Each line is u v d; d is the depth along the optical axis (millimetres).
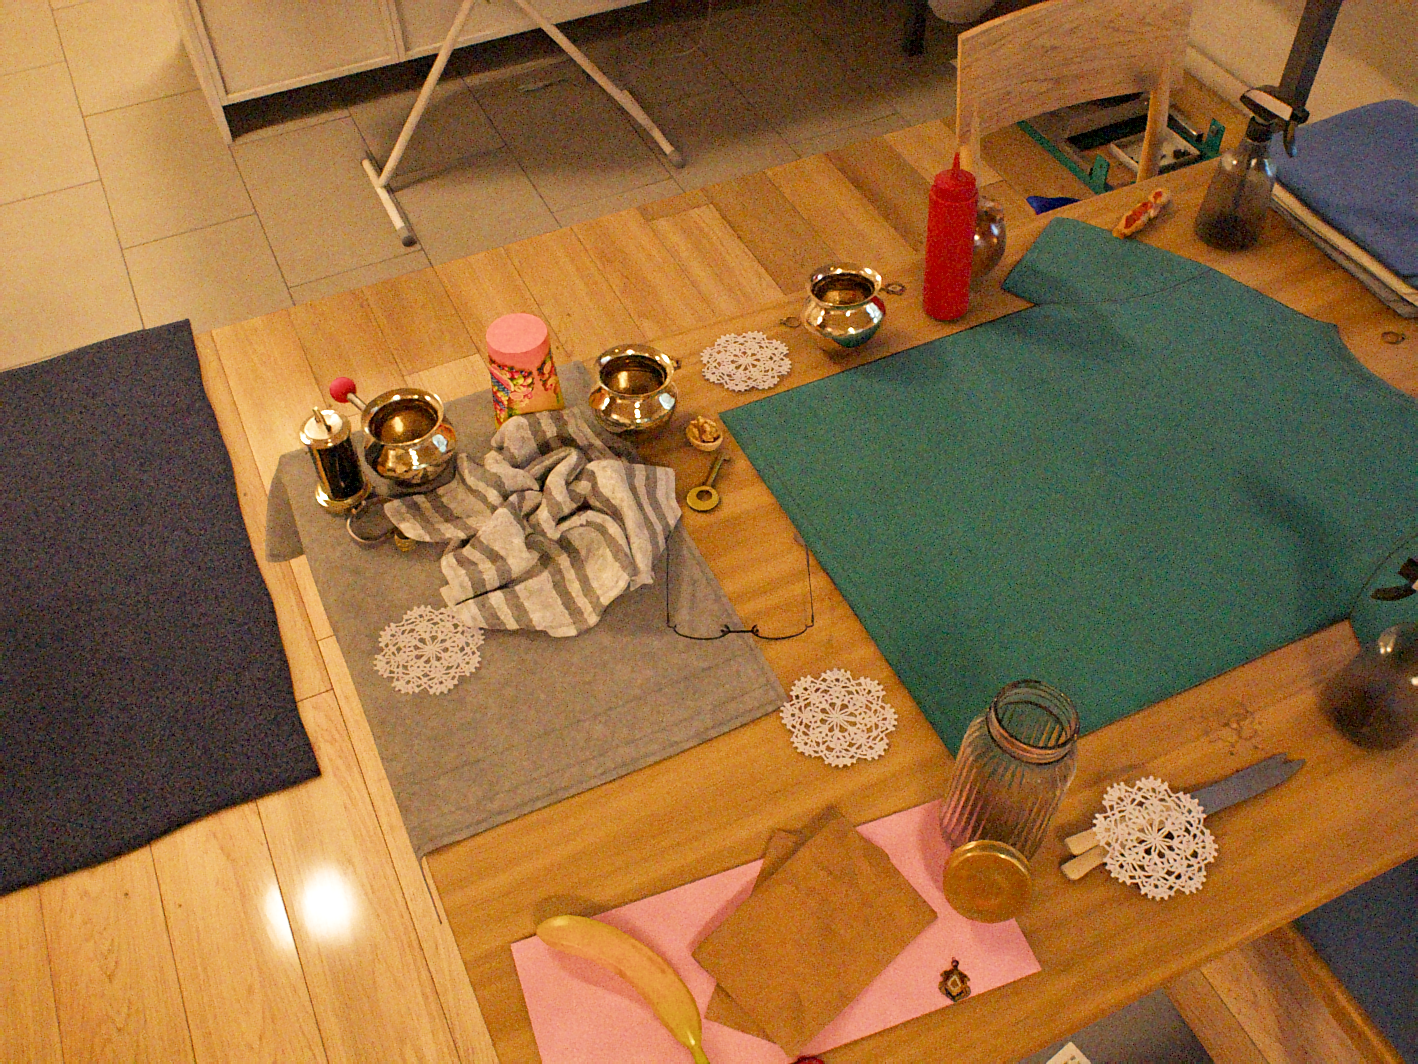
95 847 1984
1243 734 1216
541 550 1357
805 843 1147
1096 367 1536
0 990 1854
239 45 3091
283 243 2968
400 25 3224
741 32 3535
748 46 3487
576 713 1241
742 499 1418
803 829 1161
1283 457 1437
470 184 3103
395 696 1257
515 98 3343
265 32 3096
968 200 1484
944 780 1190
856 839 1129
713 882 1126
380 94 3367
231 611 2272
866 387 1522
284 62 3164
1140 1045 1322
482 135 3236
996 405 1498
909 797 1180
